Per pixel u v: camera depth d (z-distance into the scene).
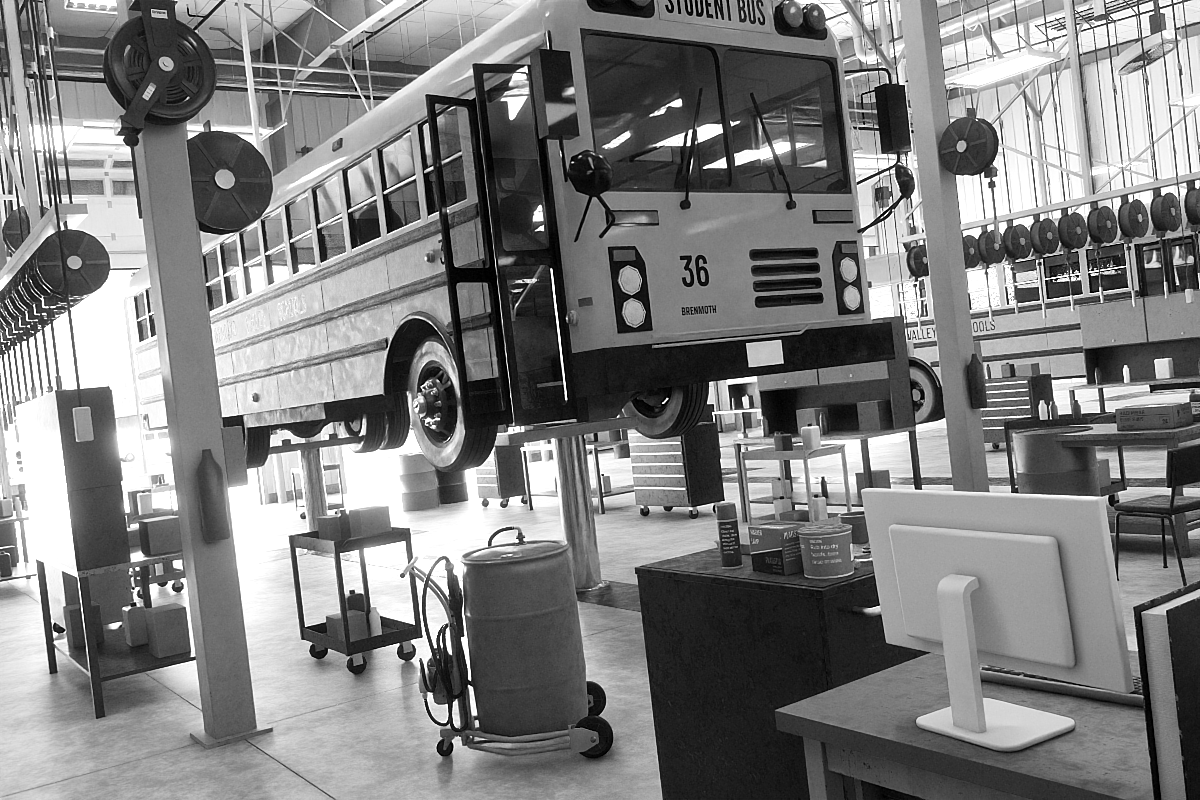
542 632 4.771
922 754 1.895
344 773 4.913
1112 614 1.724
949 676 1.944
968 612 1.898
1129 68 17.029
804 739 2.190
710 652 3.416
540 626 4.769
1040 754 1.802
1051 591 1.791
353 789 4.690
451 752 4.987
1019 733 1.876
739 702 3.327
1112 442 7.694
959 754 1.843
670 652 3.586
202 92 5.531
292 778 4.927
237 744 5.554
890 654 3.138
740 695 3.319
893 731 1.992
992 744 1.843
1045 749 1.822
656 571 3.596
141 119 5.323
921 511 2.045
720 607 3.354
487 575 4.784
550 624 4.791
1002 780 1.765
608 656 6.478
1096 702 2.022
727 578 3.309
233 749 5.475
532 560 4.783
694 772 3.547
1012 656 1.891
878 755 1.979
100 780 5.221
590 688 5.307
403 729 5.482
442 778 4.699
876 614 3.011
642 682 5.835
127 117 5.286
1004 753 1.825
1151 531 7.555
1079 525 1.747
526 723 4.761
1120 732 1.859
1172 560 7.312
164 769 5.277
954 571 1.970
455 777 4.693
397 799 4.509
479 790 4.504
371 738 5.393
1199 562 7.160
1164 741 1.550
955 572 1.968
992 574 1.894
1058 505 1.775
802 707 2.191
